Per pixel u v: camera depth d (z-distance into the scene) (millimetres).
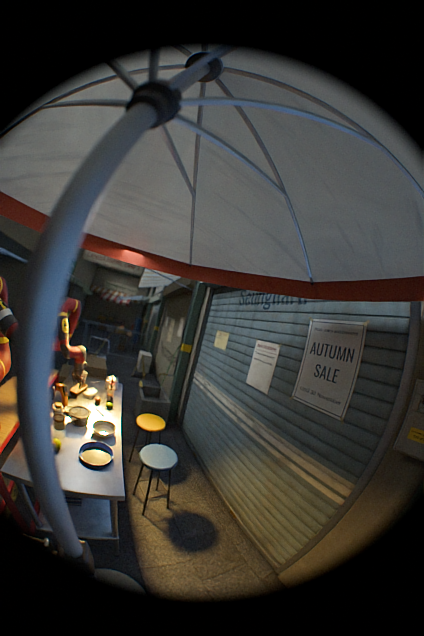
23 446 101
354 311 838
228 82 196
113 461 647
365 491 395
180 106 145
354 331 815
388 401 536
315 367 1010
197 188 621
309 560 333
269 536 698
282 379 1247
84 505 594
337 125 151
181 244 1007
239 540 779
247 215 675
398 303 587
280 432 1093
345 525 355
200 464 1821
